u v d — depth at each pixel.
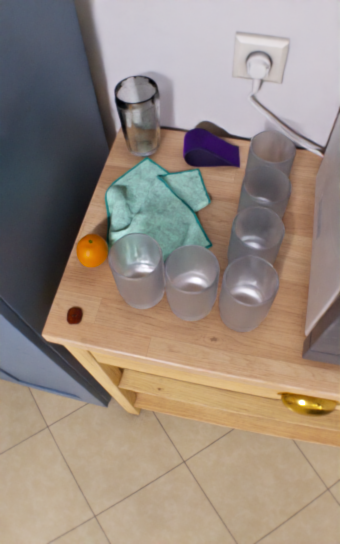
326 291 0.487
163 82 0.716
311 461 1.265
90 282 0.648
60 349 0.810
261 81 0.665
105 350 0.599
